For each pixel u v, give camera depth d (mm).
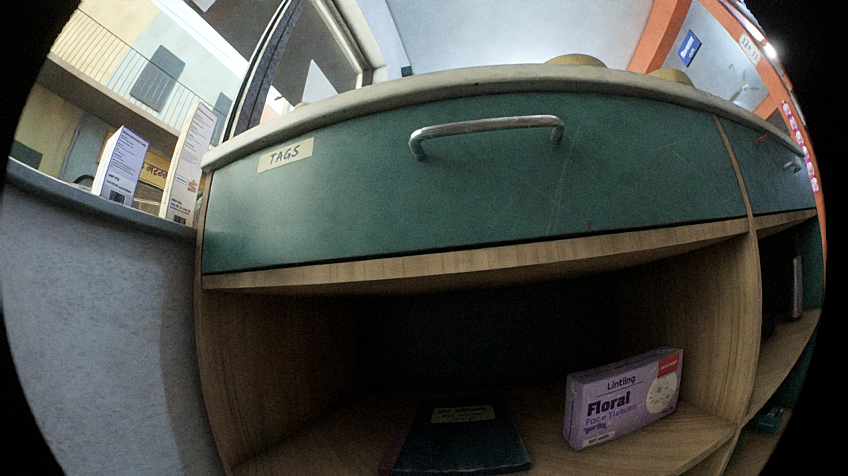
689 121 169
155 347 221
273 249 253
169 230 251
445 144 230
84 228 130
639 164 184
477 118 227
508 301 672
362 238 232
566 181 200
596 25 1733
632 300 485
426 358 694
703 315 232
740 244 150
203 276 282
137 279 212
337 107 249
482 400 514
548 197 202
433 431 390
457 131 190
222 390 273
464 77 222
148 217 216
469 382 657
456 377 667
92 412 84
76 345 96
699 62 1392
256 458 275
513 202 208
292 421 397
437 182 225
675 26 980
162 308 247
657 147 180
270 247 254
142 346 200
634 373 261
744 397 89
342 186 246
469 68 223
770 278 253
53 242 79
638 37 1633
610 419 254
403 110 246
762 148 111
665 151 177
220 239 277
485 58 2605
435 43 2397
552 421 372
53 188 67
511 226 205
